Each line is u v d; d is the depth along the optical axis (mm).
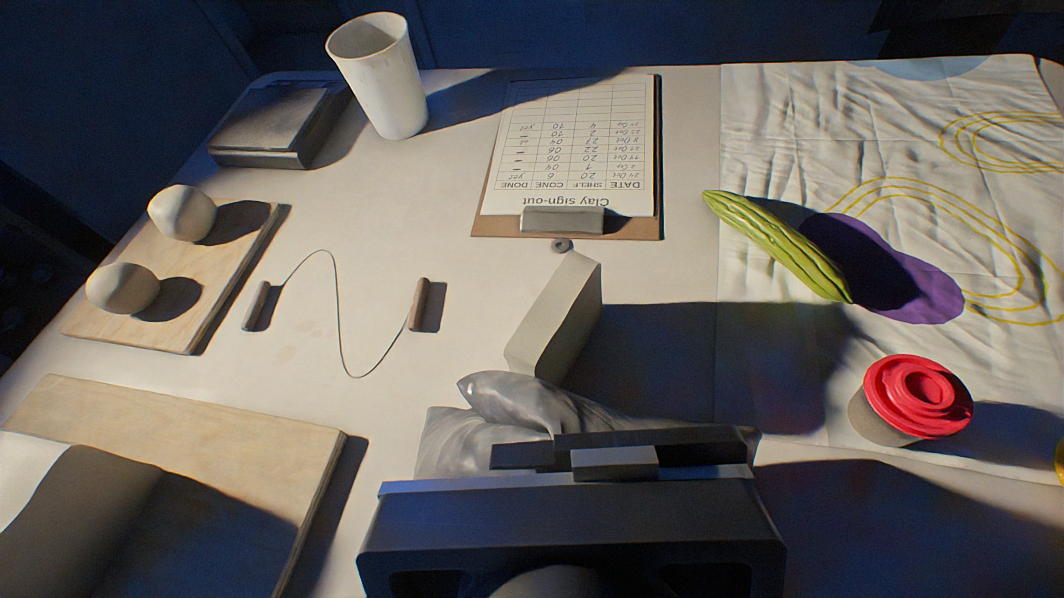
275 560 422
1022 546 363
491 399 321
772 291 503
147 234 698
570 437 138
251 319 582
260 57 2778
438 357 525
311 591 419
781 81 677
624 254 560
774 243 499
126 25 1748
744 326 487
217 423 506
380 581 119
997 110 586
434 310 559
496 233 605
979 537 369
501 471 270
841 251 516
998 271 477
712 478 124
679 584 123
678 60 1725
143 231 703
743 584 118
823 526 386
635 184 609
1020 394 416
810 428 425
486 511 122
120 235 1789
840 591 363
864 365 447
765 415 437
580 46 1764
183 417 517
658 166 623
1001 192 525
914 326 460
